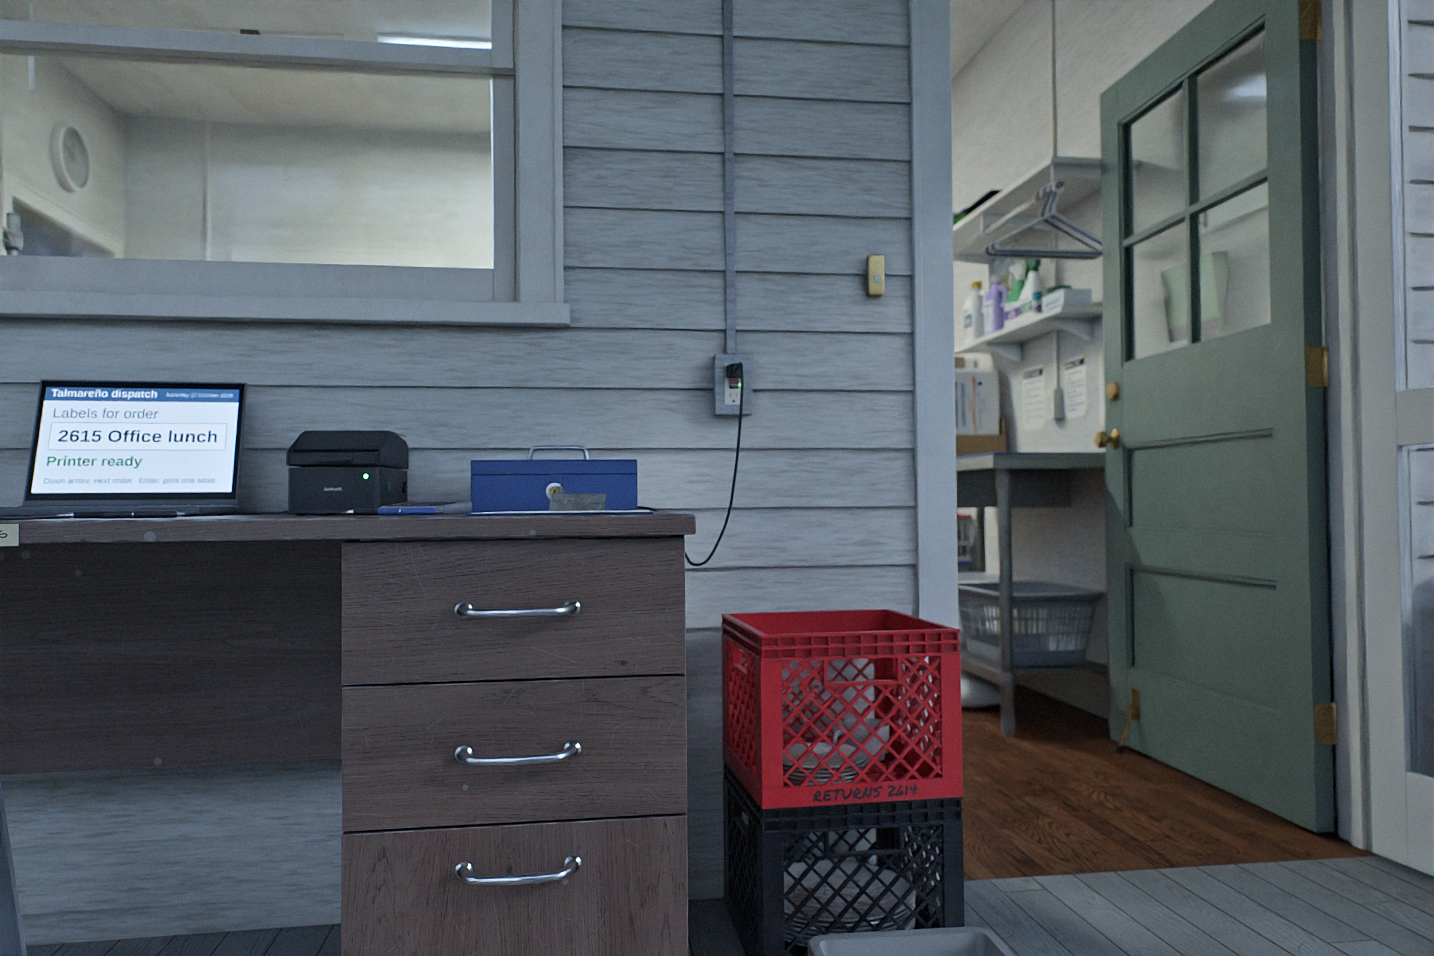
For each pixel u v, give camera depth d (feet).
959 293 15.920
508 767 4.011
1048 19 12.977
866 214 6.628
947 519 6.648
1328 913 6.107
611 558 4.090
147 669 5.419
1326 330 7.597
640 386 6.387
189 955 5.661
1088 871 6.809
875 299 6.641
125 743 5.395
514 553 4.035
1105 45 11.618
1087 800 8.417
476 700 4.000
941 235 6.690
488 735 4.003
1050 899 6.336
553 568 4.056
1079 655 11.136
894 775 5.808
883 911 5.288
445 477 6.218
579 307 6.354
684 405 6.447
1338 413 7.457
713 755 6.424
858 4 6.677
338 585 5.569
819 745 5.899
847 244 6.621
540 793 4.027
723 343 6.495
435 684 3.982
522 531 3.977
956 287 16.041
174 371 5.999
